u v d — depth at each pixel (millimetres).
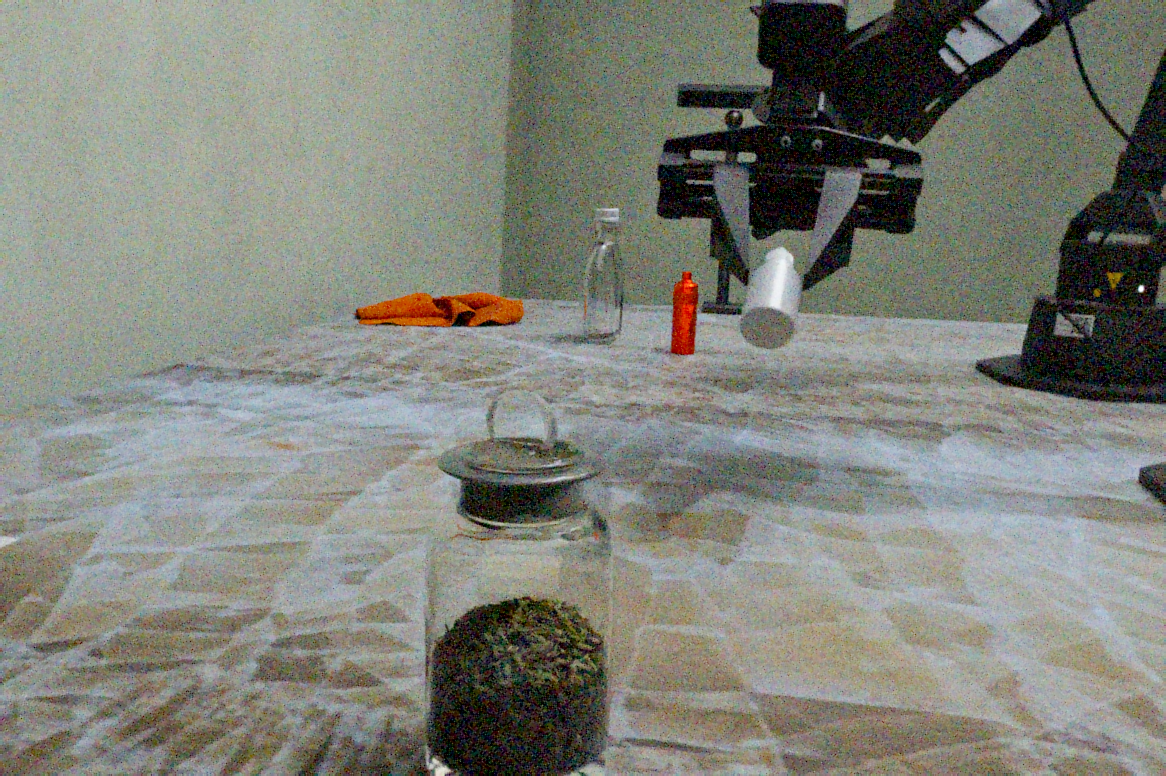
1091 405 826
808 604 399
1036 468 620
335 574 414
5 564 413
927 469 609
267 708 306
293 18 1251
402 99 1633
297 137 1284
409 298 1222
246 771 273
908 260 2354
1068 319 881
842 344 1134
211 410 704
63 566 413
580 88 2433
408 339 1065
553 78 2442
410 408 731
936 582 427
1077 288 932
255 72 1170
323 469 567
